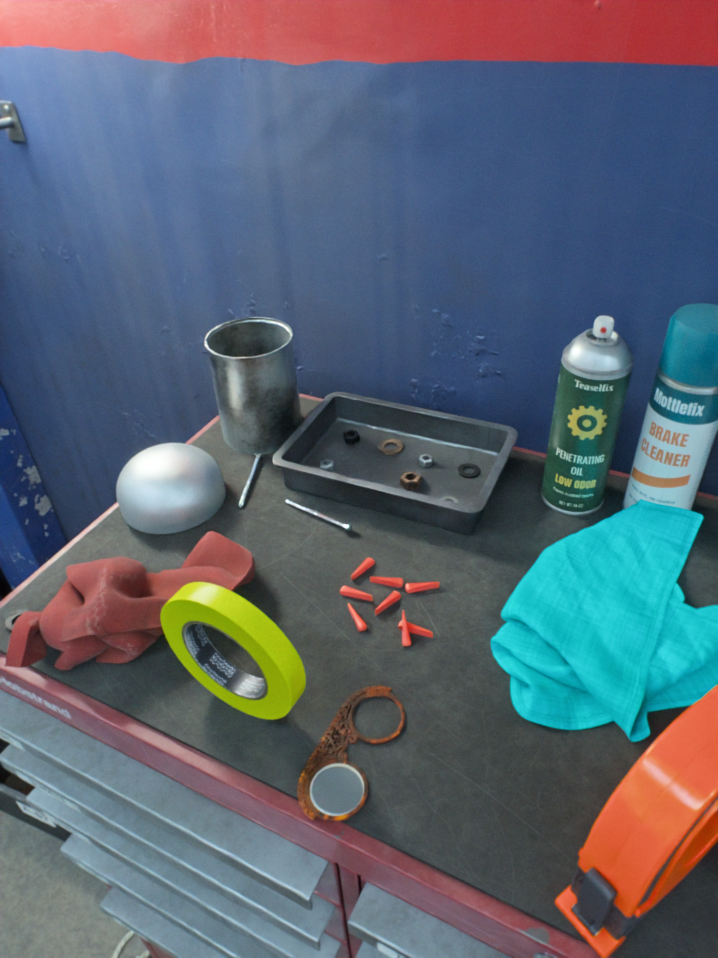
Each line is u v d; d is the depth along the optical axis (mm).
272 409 817
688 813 365
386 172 777
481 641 620
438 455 827
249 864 528
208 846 541
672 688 574
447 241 791
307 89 763
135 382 1193
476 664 601
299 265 901
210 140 855
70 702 591
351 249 853
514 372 849
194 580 659
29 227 1090
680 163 644
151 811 562
